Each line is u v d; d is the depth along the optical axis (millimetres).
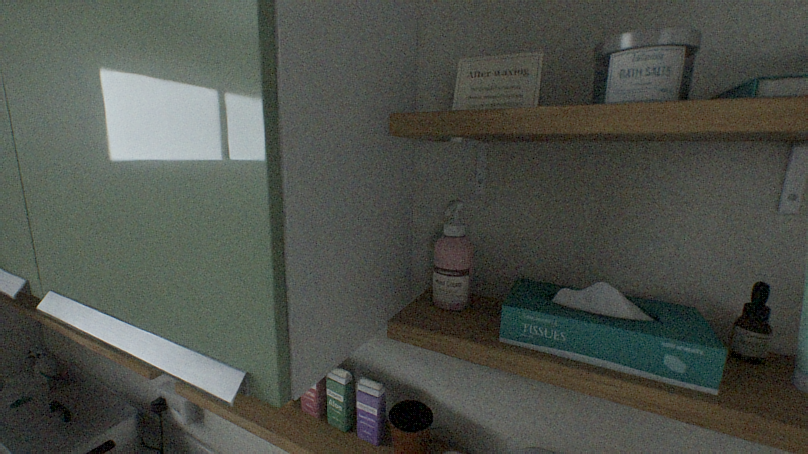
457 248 509
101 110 453
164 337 469
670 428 499
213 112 357
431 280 636
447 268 515
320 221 408
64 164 524
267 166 336
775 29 390
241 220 364
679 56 338
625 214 483
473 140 476
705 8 413
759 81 297
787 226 411
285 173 353
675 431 497
